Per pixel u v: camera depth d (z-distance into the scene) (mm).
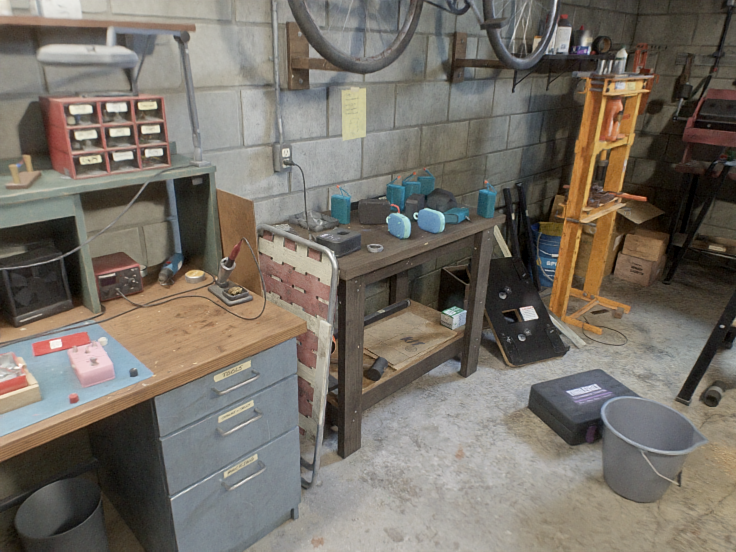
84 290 1489
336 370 2205
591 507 1880
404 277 2794
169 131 1740
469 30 2663
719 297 3537
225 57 1801
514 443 2176
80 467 1793
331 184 2317
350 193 2407
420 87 2532
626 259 3733
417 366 2320
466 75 2751
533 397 2344
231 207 1607
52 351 1292
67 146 1364
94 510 1617
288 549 1694
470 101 2840
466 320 2498
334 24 2077
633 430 2049
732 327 2295
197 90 1771
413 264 2080
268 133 2010
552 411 2238
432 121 2667
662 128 4070
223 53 1792
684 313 3306
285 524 1782
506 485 1965
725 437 2241
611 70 2766
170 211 1823
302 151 2147
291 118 2064
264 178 2056
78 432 1821
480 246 2333
